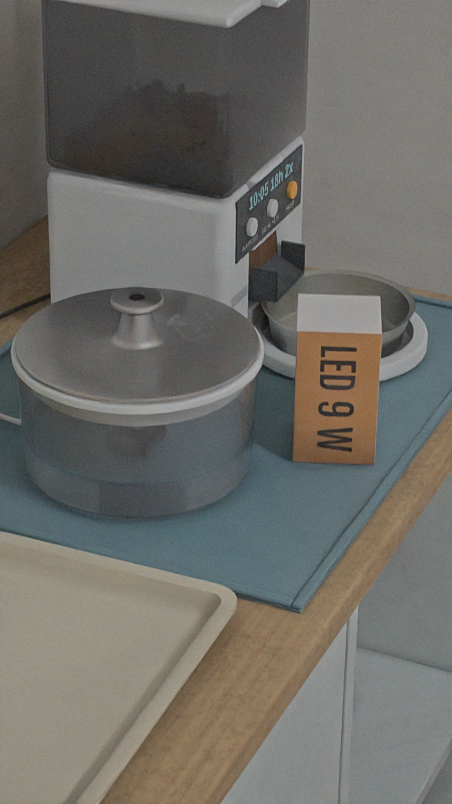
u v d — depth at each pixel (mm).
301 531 1500
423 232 1862
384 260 1892
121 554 1463
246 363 1499
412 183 1844
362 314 1555
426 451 1607
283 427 1634
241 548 1479
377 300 1577
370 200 1870
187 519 1512
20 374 1493
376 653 2049
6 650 1363
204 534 1495
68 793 1237
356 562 1469
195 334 1541
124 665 1350
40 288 1854
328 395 1556
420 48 1782
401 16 1776
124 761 1236
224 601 1385
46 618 1396
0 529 1494
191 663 1323
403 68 1797
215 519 1513
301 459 1584
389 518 1521
